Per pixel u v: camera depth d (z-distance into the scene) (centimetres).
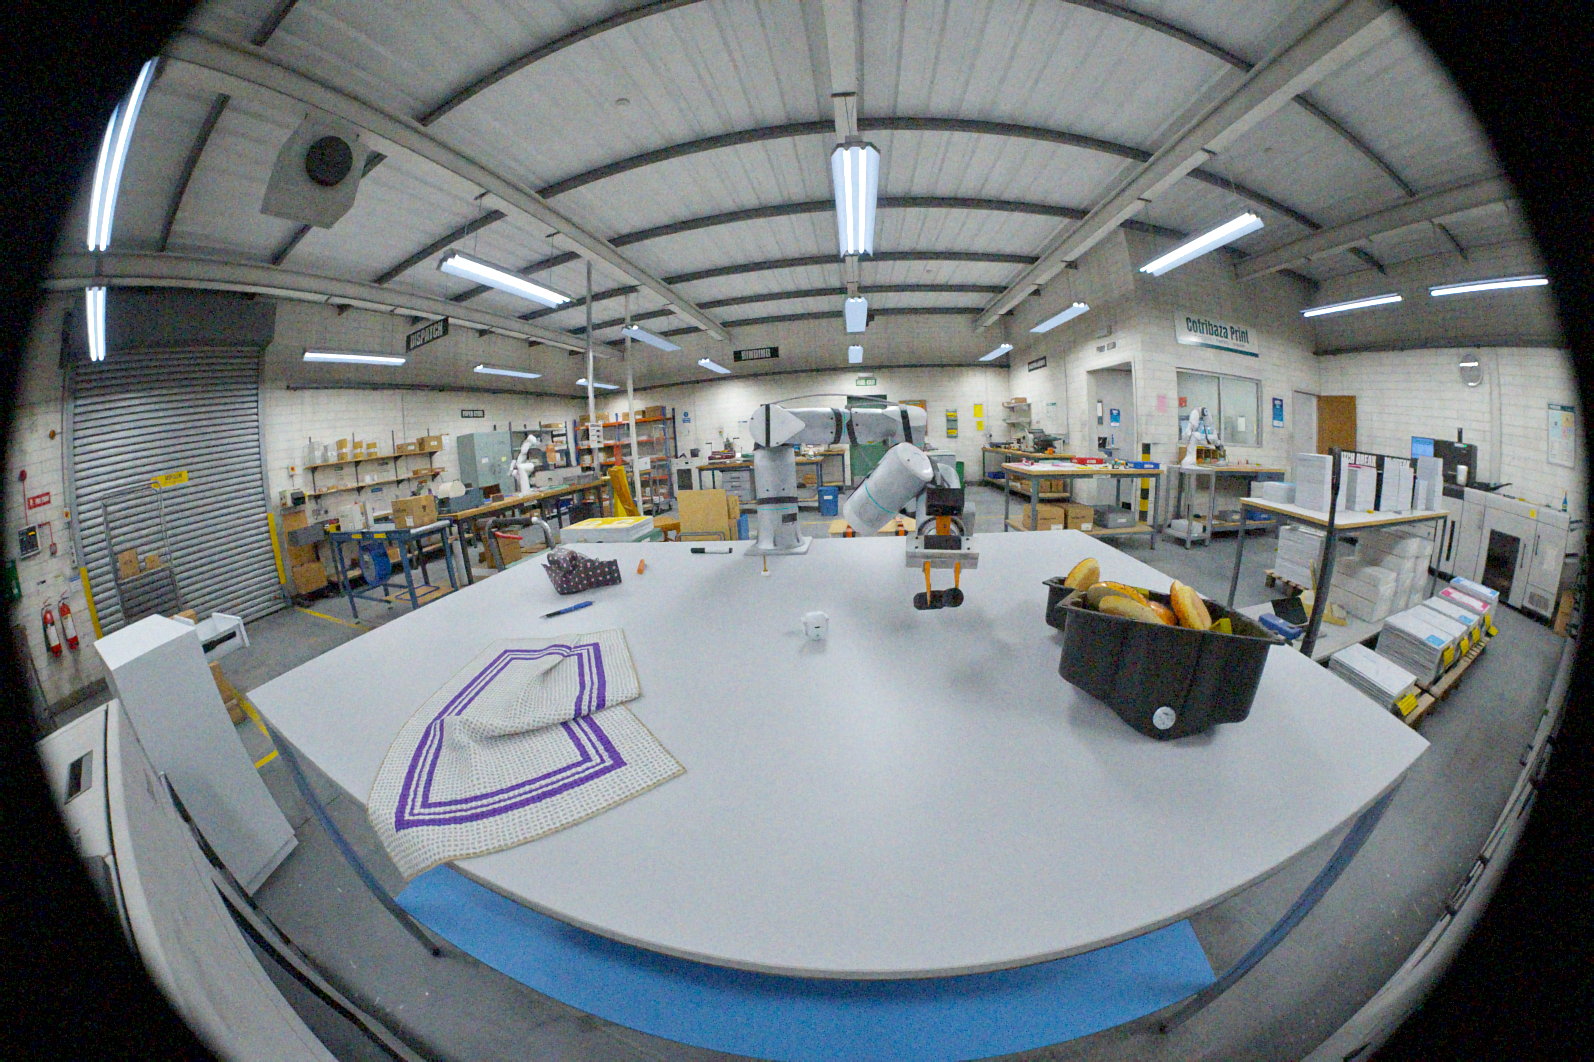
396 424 477.8
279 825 57.3
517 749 42.9
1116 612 48.1
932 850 29.9
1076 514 380.9
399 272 319.3
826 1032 43.2
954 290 668.2
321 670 51.7
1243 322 353.7
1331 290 263.1
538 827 31.5
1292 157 121.5
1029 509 406.6
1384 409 216.3
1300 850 13.6
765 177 340.2
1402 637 72.3
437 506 301.0
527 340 780.1
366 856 74.8
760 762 43.9
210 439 181.1
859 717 51.2
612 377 987.6
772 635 76.6
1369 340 217.7
